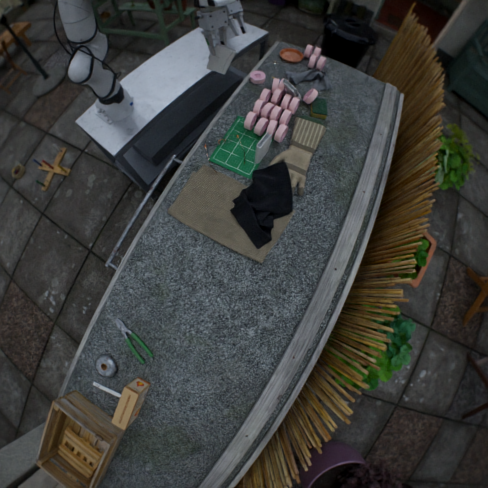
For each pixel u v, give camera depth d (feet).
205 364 2.231
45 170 5.332
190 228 2.608
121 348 2.274
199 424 2.048
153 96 3.332
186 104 4.513
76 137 5.582
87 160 5.391
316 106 2.901
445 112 6.007
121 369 2.210
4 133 5.791
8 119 5.953
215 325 2.337
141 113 3.247
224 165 2.788
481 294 3.938
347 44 4.676
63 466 1.649
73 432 1.885
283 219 2.600
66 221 4.990
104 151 4.169
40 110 5.945
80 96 5.994
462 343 4.220
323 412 1.830
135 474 1.833
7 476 1.244
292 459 1.642
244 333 2.310
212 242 2.563
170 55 3.597
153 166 4.518
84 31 1.745
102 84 2.524
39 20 8.027
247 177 2.750
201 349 2.273
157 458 1.915
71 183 5.237
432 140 2.516
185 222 2.615
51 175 5.235
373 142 2.801
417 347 4.273
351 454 2.991
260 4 7.258
